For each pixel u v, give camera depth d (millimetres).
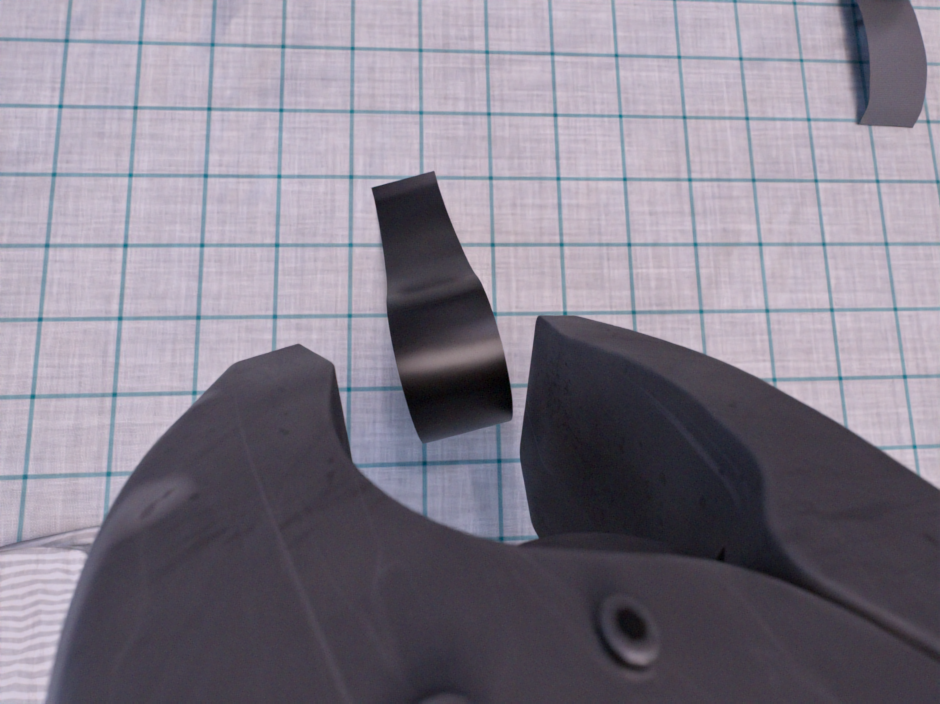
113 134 175
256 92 181
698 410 51
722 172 190
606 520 78
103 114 176
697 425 51
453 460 168
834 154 194
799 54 199
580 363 77
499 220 181
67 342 165
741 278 185
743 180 190
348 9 188
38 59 177
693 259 184
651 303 181
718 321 182
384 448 167
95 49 179
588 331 83
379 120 183
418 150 182
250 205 175
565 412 85
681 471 54
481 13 192
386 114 183
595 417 76
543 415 98
